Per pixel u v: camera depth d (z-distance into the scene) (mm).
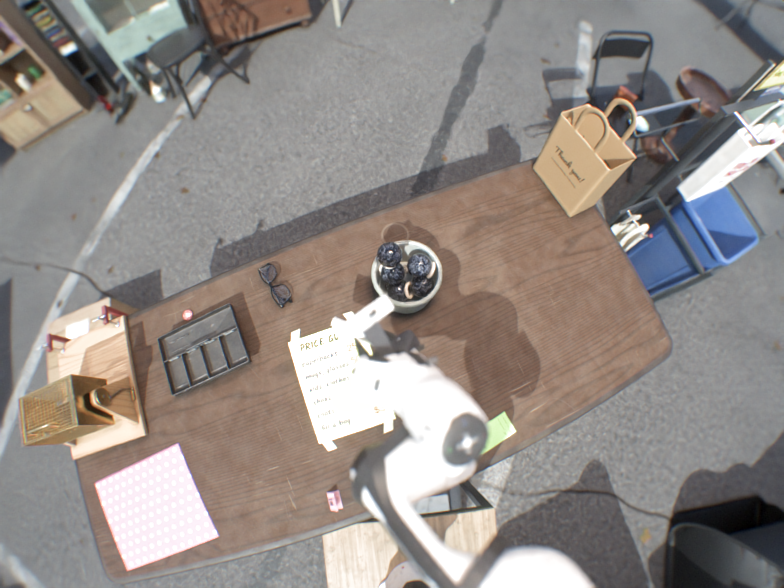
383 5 2528
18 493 1333
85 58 1938
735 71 2393
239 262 1765
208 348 845
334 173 1928
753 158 732
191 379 816
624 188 1886
